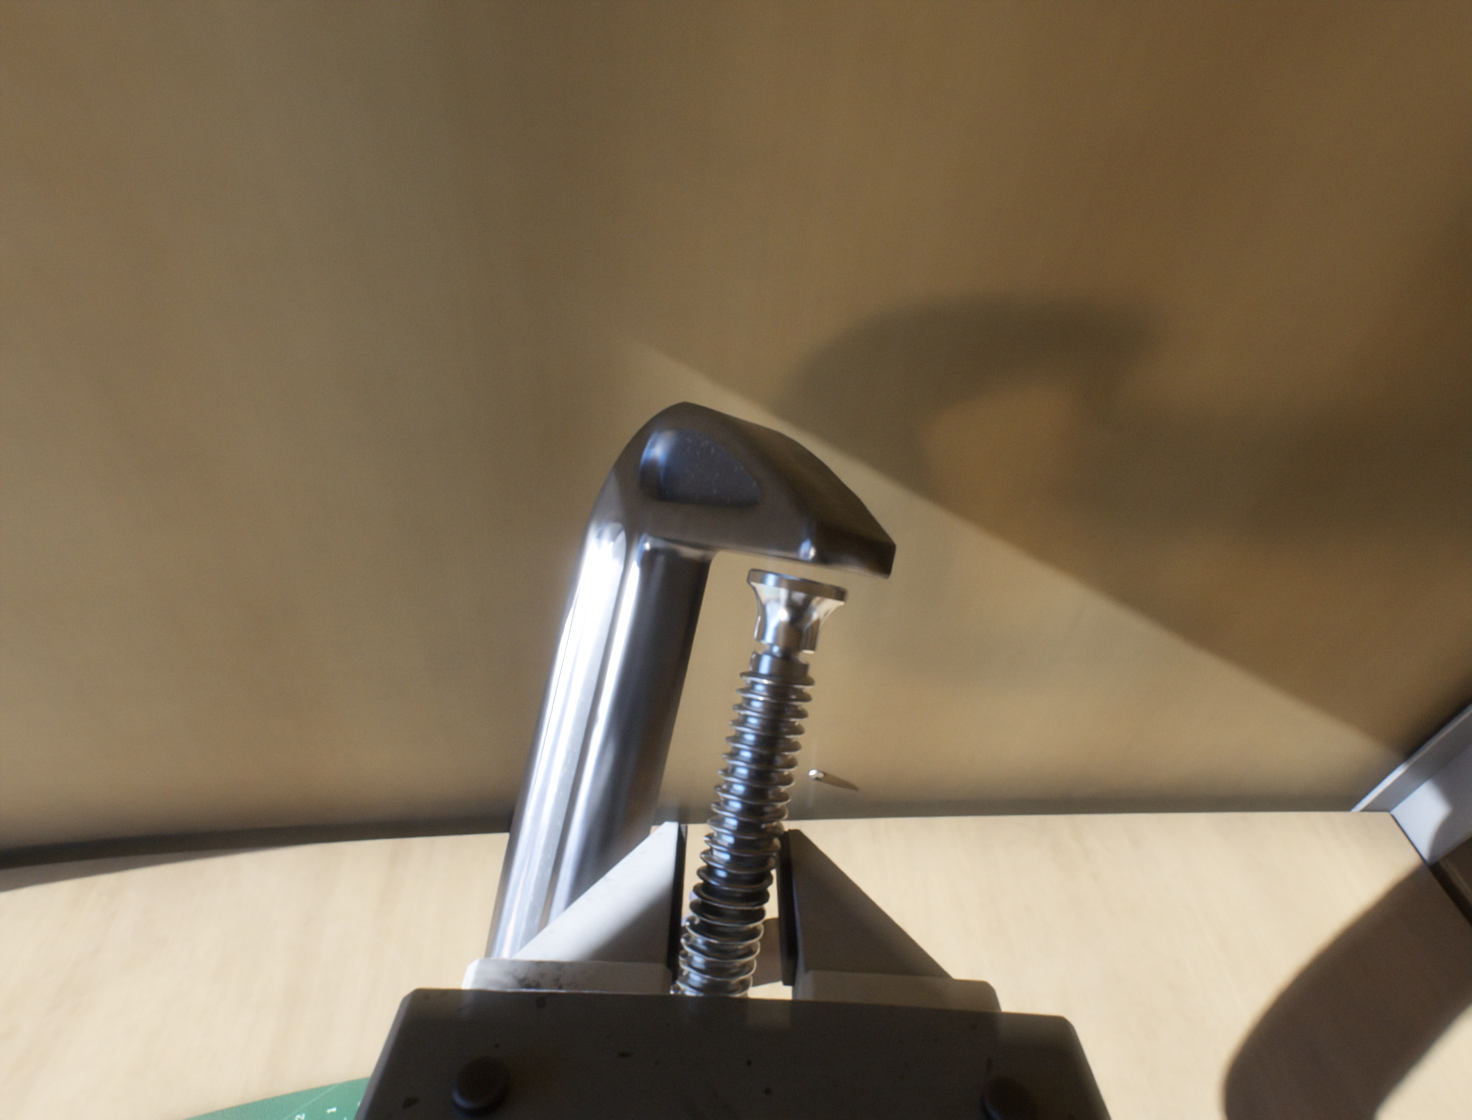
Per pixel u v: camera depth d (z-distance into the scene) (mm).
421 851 436
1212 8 232
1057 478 335
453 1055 111
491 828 466
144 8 214
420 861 433
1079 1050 120
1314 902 465
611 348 280
